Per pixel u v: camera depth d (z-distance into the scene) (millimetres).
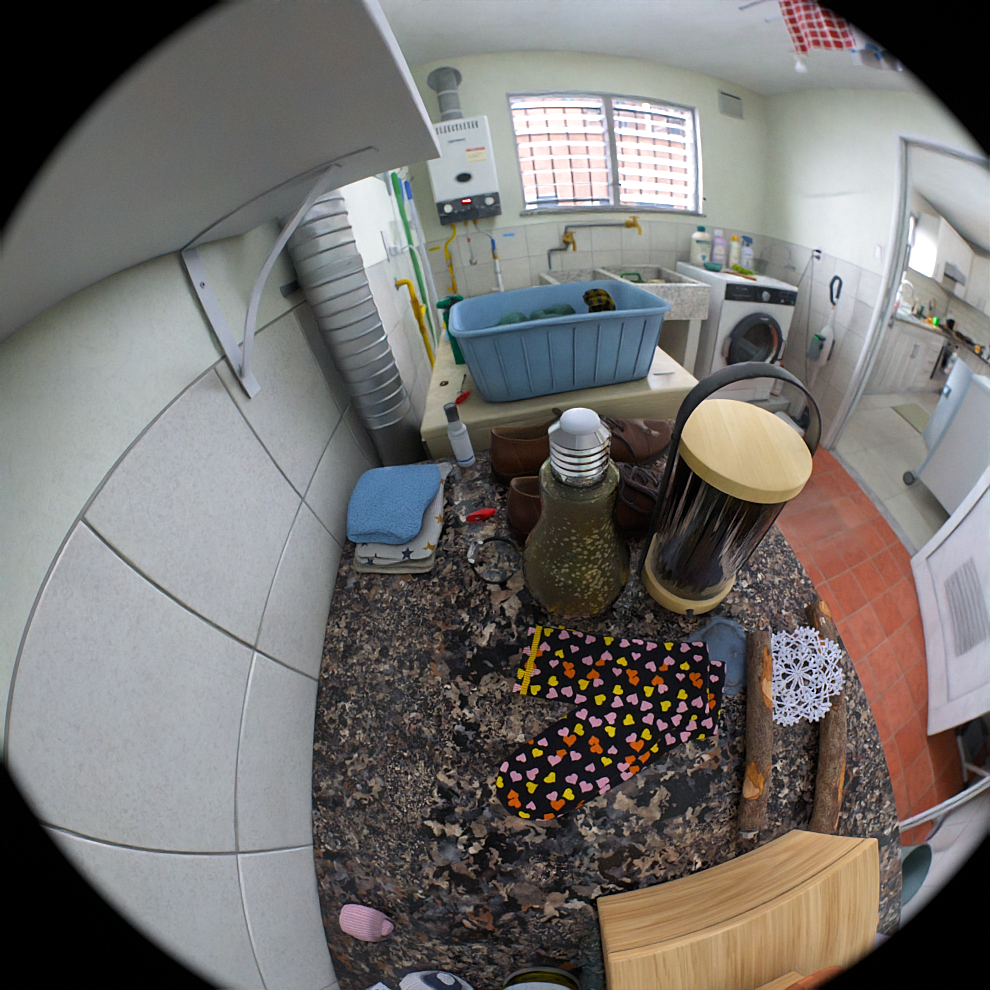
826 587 1074
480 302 637
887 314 898
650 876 144
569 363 527
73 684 51
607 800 206
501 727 268
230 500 248
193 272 174
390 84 68
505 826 200
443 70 716
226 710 174
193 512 199
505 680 301
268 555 291
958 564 600
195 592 185
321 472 429
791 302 1356
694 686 254
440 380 690
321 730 268
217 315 221
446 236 1541
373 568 409
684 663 275
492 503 471
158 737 99
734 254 1480
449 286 1772
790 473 178
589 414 195
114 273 86
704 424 223
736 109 834
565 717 265
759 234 1524
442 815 209
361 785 228
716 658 278
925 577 819
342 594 392
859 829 92
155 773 79
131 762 66
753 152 1060
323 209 290
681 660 278
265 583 277
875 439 1634
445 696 294
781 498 176
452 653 327
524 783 225
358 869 160
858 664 800
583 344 500
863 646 838
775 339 1522
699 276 1510
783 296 1336
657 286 1361
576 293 650
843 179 667
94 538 98
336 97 64
